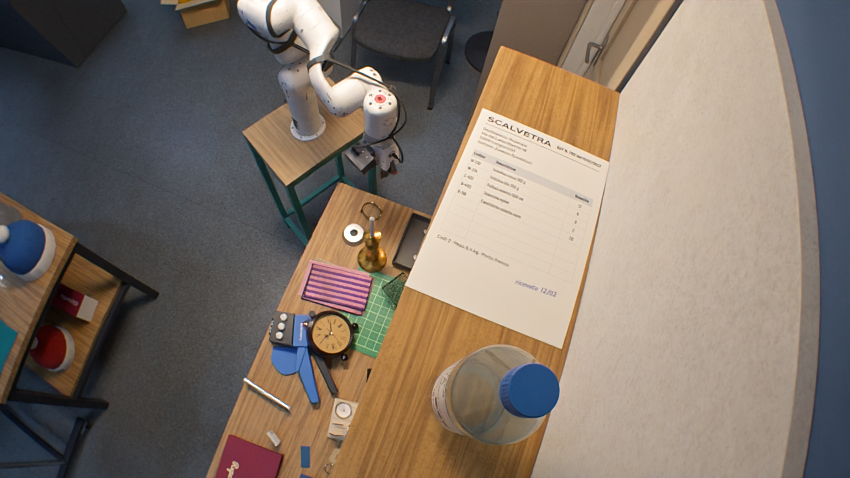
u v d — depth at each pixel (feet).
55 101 8.013
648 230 1.401
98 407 5.758
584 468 1.187
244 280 7.097
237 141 8.012
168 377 6.384
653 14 2.103
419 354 1.690
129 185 7.478
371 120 3.166
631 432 1.030
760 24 0.961
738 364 0.735
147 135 7.892
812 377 0.573
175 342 6.598
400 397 1.625
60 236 4.392
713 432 0.726
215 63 8.658
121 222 7.206
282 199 7.676
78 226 7.076
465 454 1.569
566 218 1.957
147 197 7.431
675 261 1.148
